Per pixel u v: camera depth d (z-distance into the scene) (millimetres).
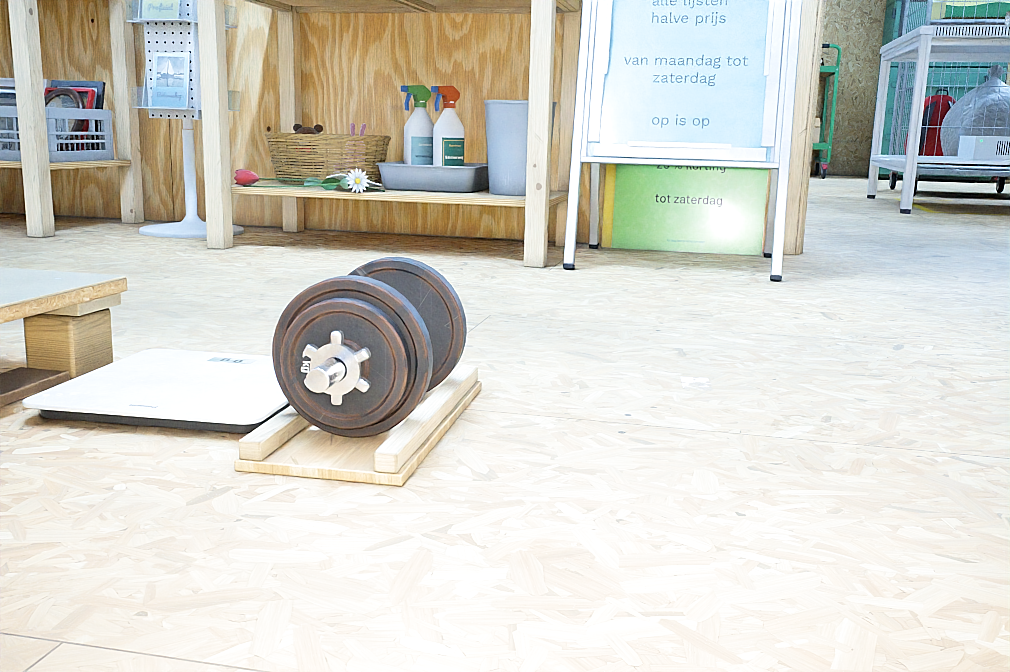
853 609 708
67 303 1201
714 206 2734
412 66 2891
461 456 1010
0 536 794
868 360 1489
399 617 678
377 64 2913
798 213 2724
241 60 3004
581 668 621
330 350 962
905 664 638
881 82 5141
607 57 2319
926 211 4446
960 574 771
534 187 2337
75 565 746
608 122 2330
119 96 3019
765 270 2431
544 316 1767
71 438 1036
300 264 2325
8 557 757
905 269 2512
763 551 801
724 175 2719
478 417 1146
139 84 3094
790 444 1078
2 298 1133
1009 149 4625
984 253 2899
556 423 1131
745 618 690
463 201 2435
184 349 1444
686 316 1803
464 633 659
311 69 2961
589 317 1769
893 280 2317
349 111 2961
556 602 706
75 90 2941
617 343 1561
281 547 785
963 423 1176
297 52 2894
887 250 2917
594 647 646
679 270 2393
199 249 2540
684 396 1260
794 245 2743
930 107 5817
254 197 3085
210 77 2463
